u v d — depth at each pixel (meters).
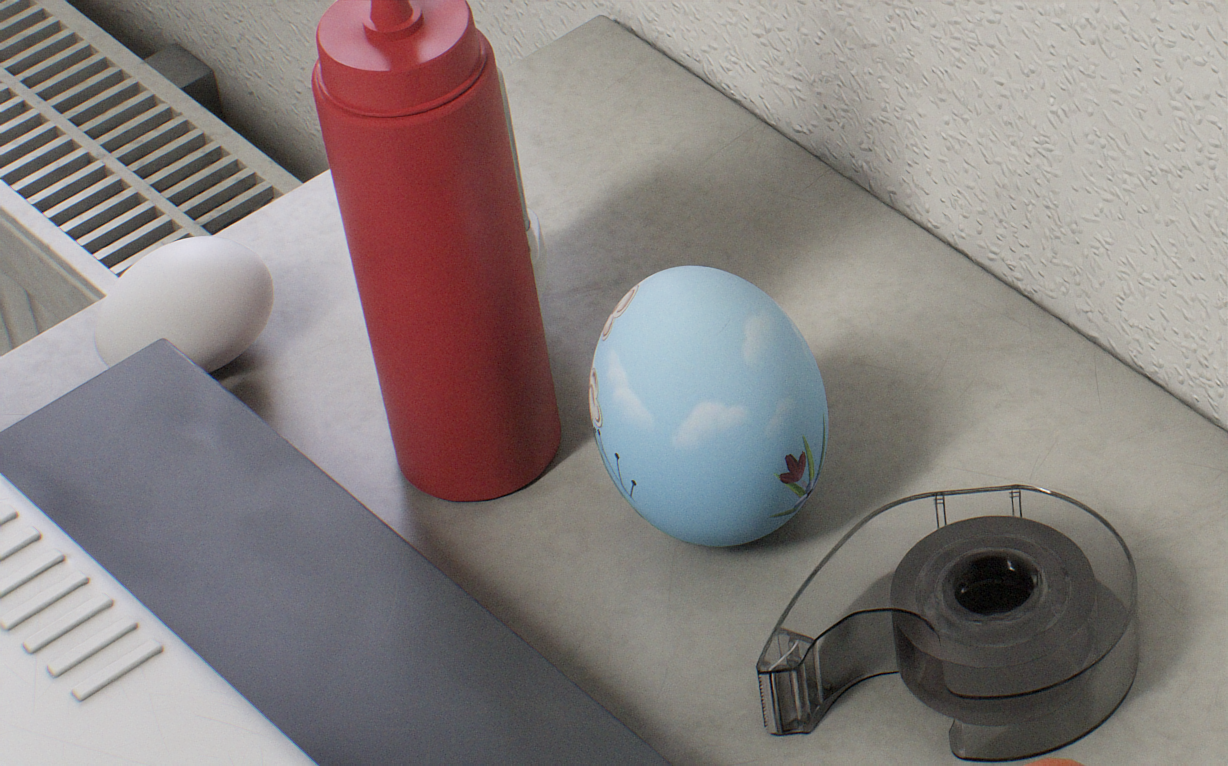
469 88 1.048
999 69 1.161
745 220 1.238
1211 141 1.093
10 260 1.525
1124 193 1.142
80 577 0.990
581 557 1.120
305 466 1.095
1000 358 1.182
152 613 0.989
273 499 1.085
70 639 0.975
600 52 1.312
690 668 1.083
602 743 1.008
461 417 1.114
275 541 1.072
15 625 0.979
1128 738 1.057
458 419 1.114
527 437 1.132
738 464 1.071
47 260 1.491
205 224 1.492
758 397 1.066
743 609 1.101
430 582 1.057
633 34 1.321
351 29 1.046
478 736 1.011
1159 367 1.177
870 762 1.053
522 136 1.276
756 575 1.111
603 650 1.090
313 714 1.020
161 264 1.165
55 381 1.188
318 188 1.258
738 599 1.104
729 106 1.286
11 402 1.181
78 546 1.009
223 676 1.032
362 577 1.059
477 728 1.014
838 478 1.142
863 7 1.204
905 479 1.141
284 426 1.168
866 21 1.207
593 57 1.309
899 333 1.193
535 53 1.312
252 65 1.616
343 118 1.041
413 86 1.035
